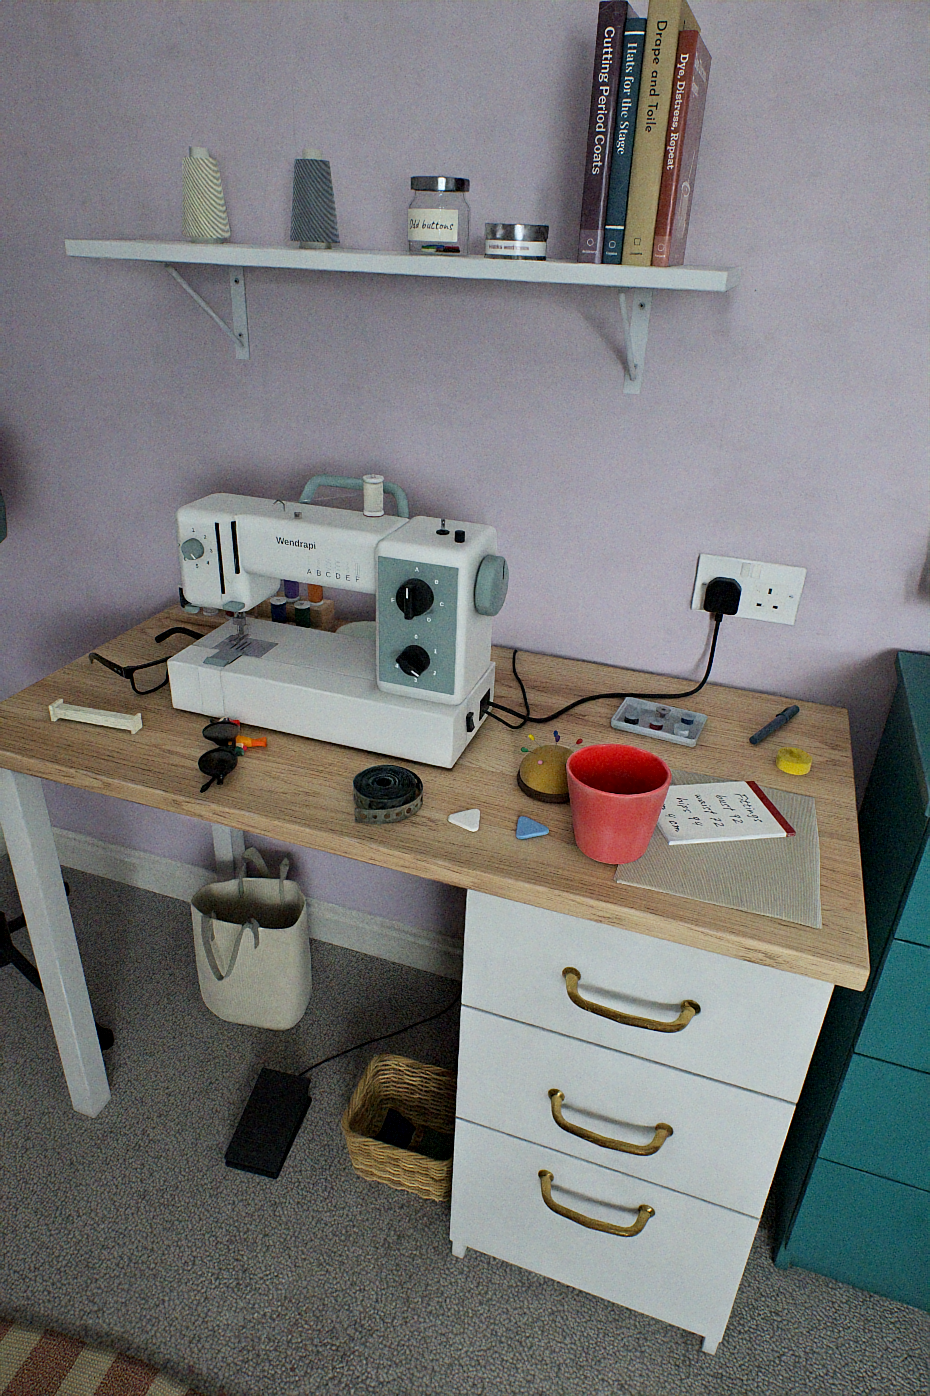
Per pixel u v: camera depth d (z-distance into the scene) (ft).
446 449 4.336
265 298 4.313
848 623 4.052
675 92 2.937
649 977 3.034
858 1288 4.195
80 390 4.897
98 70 4.107
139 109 4.122
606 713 4.027
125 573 5.354
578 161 3.616
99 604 5.532
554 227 3.751
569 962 3.126
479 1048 3.477
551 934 3.098
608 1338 3.966
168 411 4.768
